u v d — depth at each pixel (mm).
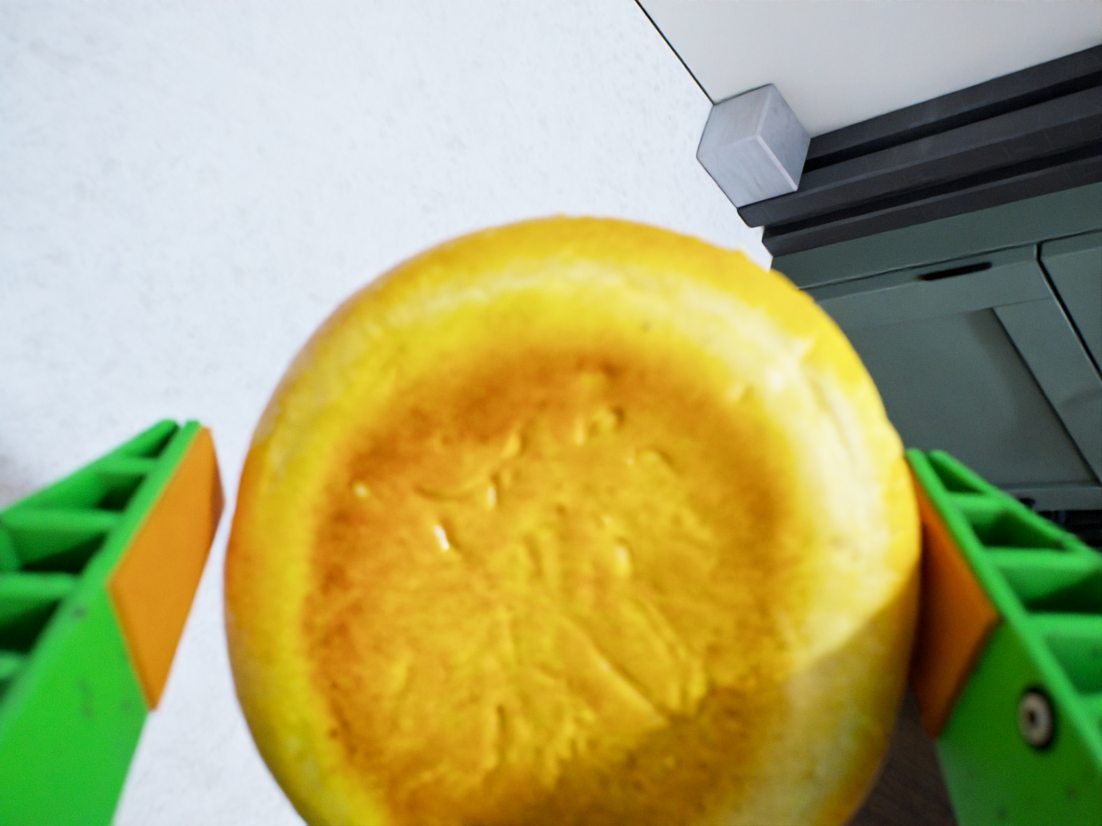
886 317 1009
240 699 98
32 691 67
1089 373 986
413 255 94
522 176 378
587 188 406
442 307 89
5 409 238
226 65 289
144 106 270
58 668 71
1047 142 393
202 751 266
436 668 92
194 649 267
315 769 94
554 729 91
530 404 88
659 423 86
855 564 86
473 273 89
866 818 1977
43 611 77
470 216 356
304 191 305
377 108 329
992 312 964
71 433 248
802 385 86
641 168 435
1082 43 394
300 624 93
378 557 91
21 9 249
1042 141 393
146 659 85
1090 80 391
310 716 93
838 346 89
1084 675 82
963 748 86
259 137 295
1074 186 408
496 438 89
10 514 84
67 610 74
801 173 468
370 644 92
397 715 93
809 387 86
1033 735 74
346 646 92
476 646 92
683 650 89
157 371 266
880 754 91
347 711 92
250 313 288
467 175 357
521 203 376
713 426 85
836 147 465
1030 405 1082
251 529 95
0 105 243
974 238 926
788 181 461
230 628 97
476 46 366
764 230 508
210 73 285
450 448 89
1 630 78
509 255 89
